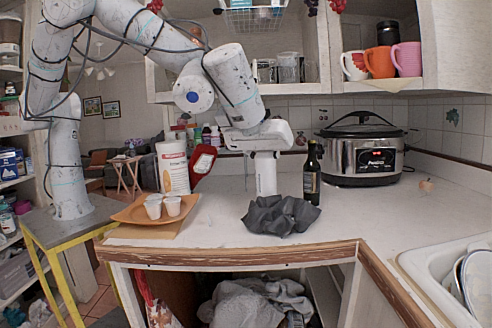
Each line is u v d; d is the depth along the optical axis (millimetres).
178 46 556
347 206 683
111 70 3137
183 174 786
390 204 661
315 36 843
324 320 835
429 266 364
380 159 774
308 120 1121
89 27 486
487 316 268
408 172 985
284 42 1060
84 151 4760
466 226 460
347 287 560
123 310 967
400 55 612
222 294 1011
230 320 908
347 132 806
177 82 511
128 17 487
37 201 1217
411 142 1095
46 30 425
